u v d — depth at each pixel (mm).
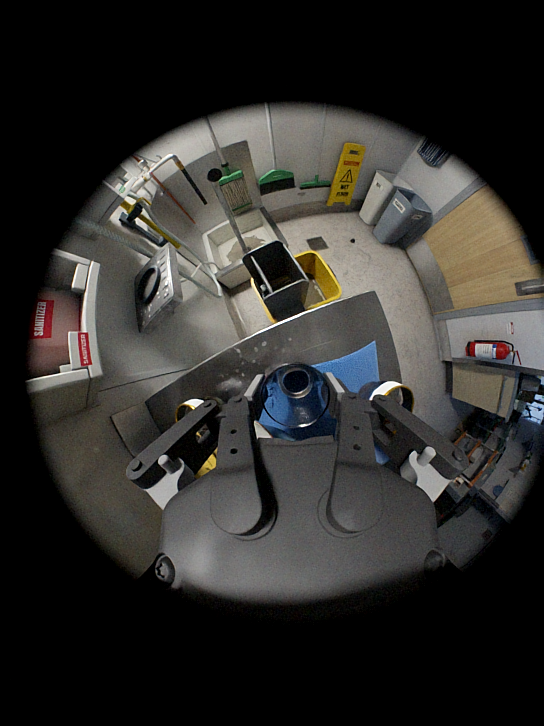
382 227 675
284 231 854
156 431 164
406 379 1067
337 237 857
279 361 149
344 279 935
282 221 827
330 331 143
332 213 794
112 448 71
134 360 169
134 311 175
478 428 904
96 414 64
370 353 144
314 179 391
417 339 1000
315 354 147
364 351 144
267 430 97
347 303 137
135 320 179
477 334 489
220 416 63
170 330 302
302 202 646
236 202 451
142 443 124
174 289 178
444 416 1155
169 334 295
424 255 660
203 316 514
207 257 678
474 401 647
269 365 149
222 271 702
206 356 460
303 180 410
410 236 653
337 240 863
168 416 166
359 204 680
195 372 152
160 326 263
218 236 713
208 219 524
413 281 898
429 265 678
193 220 451
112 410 96
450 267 484
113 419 88
